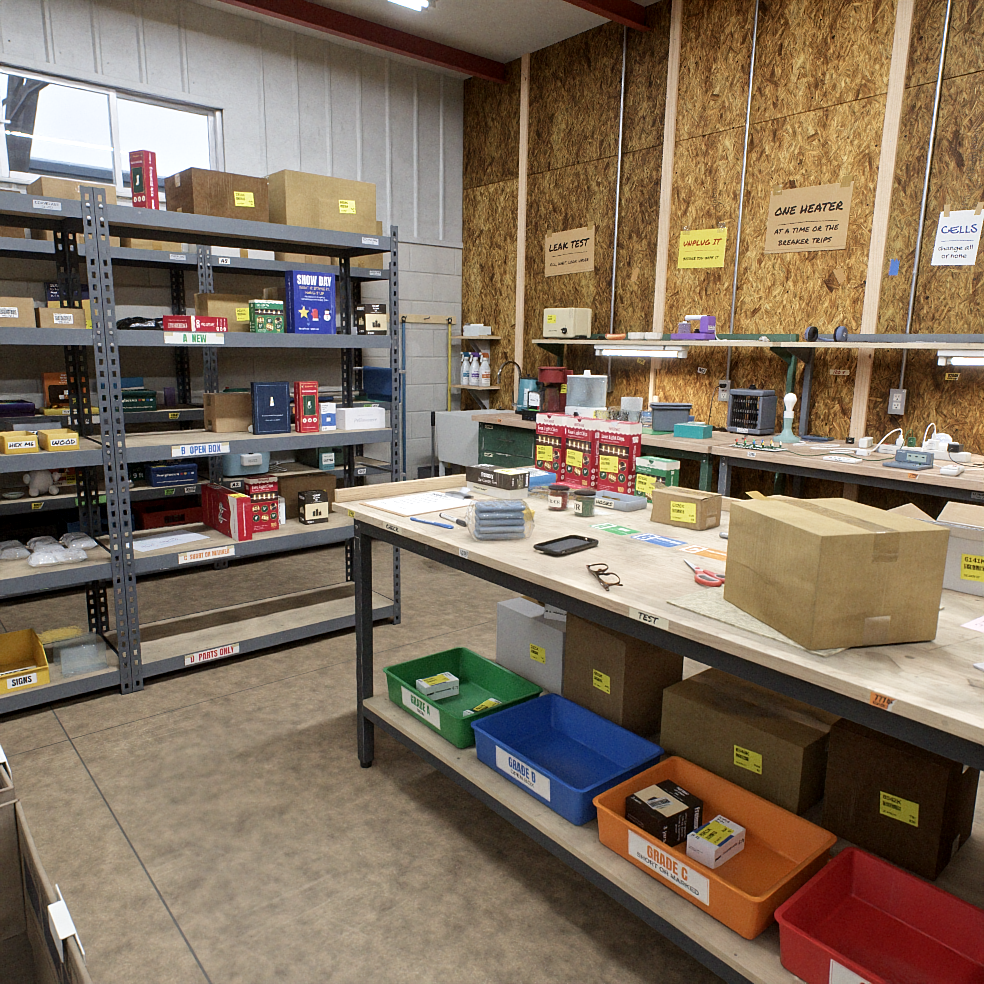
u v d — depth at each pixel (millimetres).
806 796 1867
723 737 1981
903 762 1654
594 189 4814
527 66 5114
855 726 1757
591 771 2025
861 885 1572
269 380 5069
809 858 1551
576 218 4954
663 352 4213
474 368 5720
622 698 2146
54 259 4174
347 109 5125
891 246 3520
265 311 3203
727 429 3966
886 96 3470
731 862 1681
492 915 1851
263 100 4756
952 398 3396
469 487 2541
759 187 3976
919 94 3368
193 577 4406
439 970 1689
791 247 3875
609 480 2517
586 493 2165
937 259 3381
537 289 5297
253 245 3453
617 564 1721
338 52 5026
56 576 2745
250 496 3288
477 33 4797
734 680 2173
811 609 1230
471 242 5780
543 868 2017
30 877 1298
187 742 2616
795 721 1943
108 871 1986
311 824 2185
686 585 1579
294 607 3645
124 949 1737
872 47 3493
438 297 5808
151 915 1838
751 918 1451
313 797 2313
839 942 1464
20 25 3953
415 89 5406
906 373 3530
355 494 2352
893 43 3410
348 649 3415
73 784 2366
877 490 3686
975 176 3241
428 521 2070
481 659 2497
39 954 1311
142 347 4546
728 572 1461
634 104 4514
